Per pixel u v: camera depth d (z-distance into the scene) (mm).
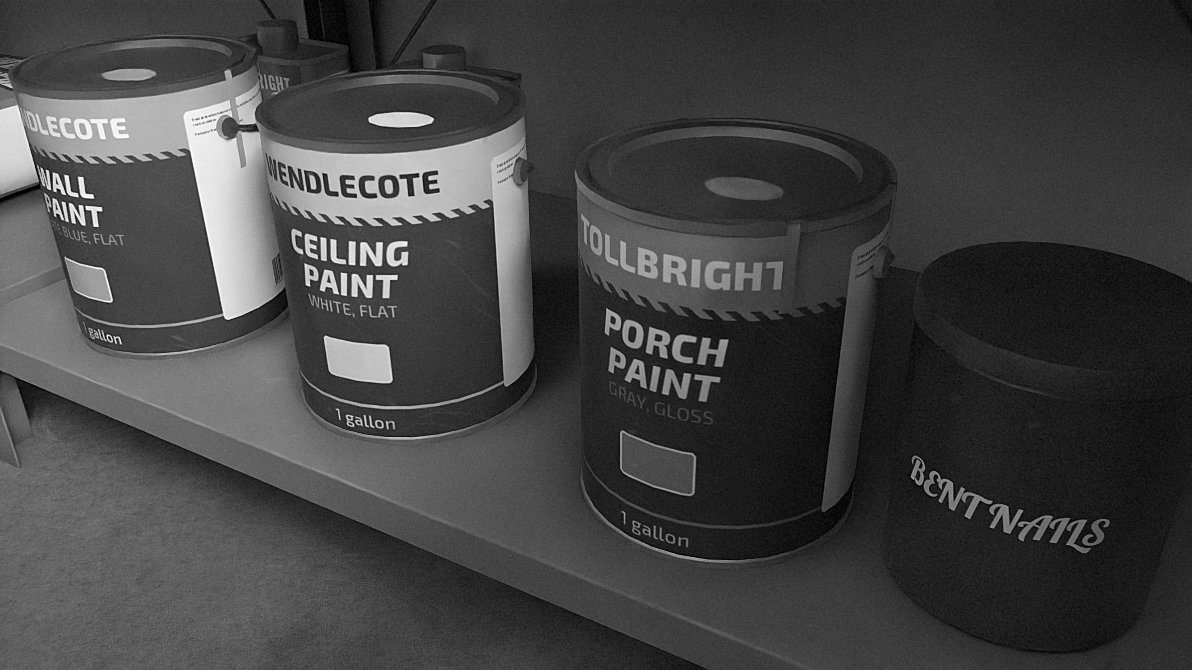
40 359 740
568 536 564
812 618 509
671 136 568
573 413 672
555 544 559
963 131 809
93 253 702
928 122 820
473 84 658
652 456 522
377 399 628
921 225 858
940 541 490
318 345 628
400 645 658
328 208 573
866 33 815
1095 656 486
